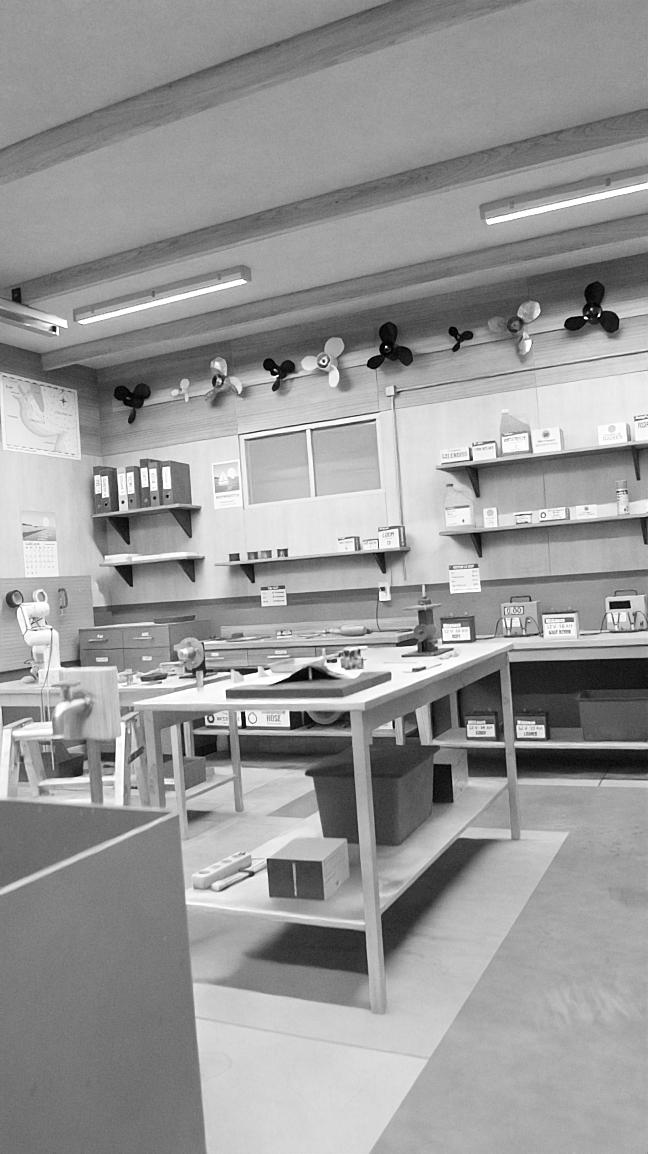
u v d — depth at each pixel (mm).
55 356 6262
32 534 6133
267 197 4051
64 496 6461
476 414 5569
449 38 2899
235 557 6217
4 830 1790
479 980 2492
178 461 6565
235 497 6352
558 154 3584
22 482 6082
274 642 5535
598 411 5241
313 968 2658
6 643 5821
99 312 5339
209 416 6438
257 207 4153
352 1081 2019
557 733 5137
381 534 5698
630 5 2758
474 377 5549
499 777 4995
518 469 5461
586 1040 2115
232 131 3426
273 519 6224
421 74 3110
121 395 6661
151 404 6638
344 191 4009
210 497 6449
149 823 1627
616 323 5083
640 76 3191
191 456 6513
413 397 5750
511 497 5484
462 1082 1979
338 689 2412
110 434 6838
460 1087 1959
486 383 5536
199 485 6488
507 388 5479
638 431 4959
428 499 5722
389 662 3321
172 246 4429
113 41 2784
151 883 1498
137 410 6720
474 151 3728
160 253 4462
